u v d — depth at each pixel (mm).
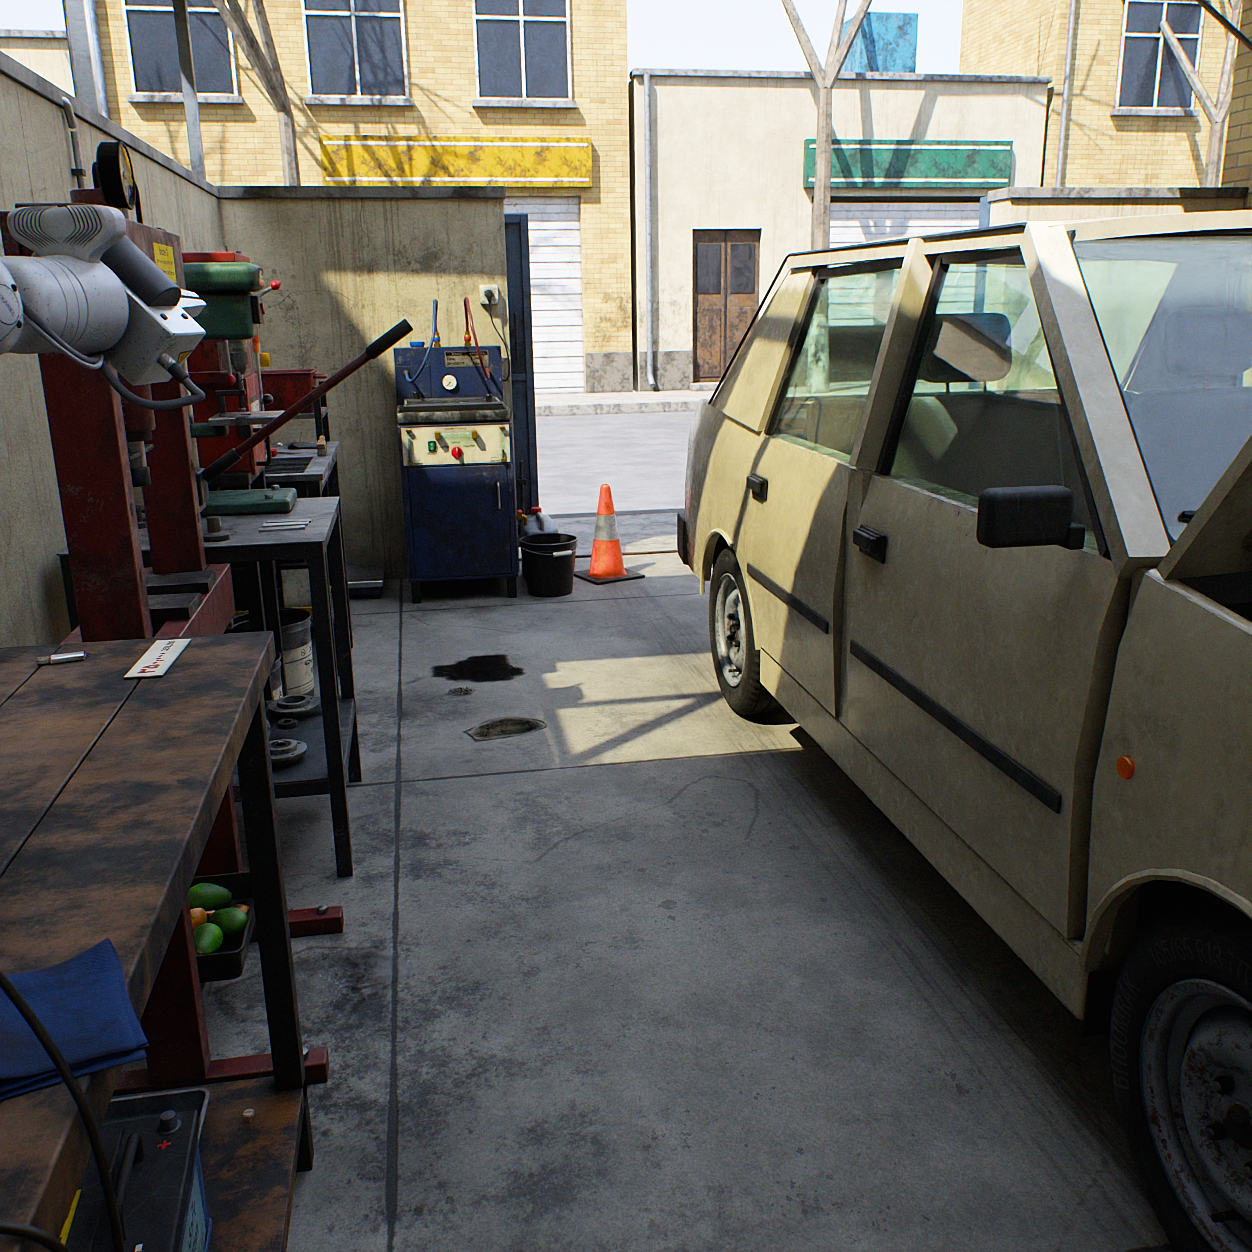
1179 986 1527
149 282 938
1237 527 1455
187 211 4289
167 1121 1382
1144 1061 1614
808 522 2809
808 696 2931
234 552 2439
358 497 5482
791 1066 1994
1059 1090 1923
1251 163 5830
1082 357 1791
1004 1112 1873
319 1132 1853
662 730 3572
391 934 2435
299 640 3744
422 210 5191
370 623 4836
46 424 2477
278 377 4273
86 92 3209
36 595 2341
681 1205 1691
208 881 2277
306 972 2300
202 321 2691
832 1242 1620
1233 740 1365
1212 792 1402
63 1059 638
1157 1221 1648
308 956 2357
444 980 2265
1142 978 1587
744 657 3506
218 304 2688
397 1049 2057
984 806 1992
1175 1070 1596
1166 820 1485
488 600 5182
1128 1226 1640
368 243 5187
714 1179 1740
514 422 5784
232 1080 1937
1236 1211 1480
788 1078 1964
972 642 1994
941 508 2150
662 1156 1789
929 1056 2015
